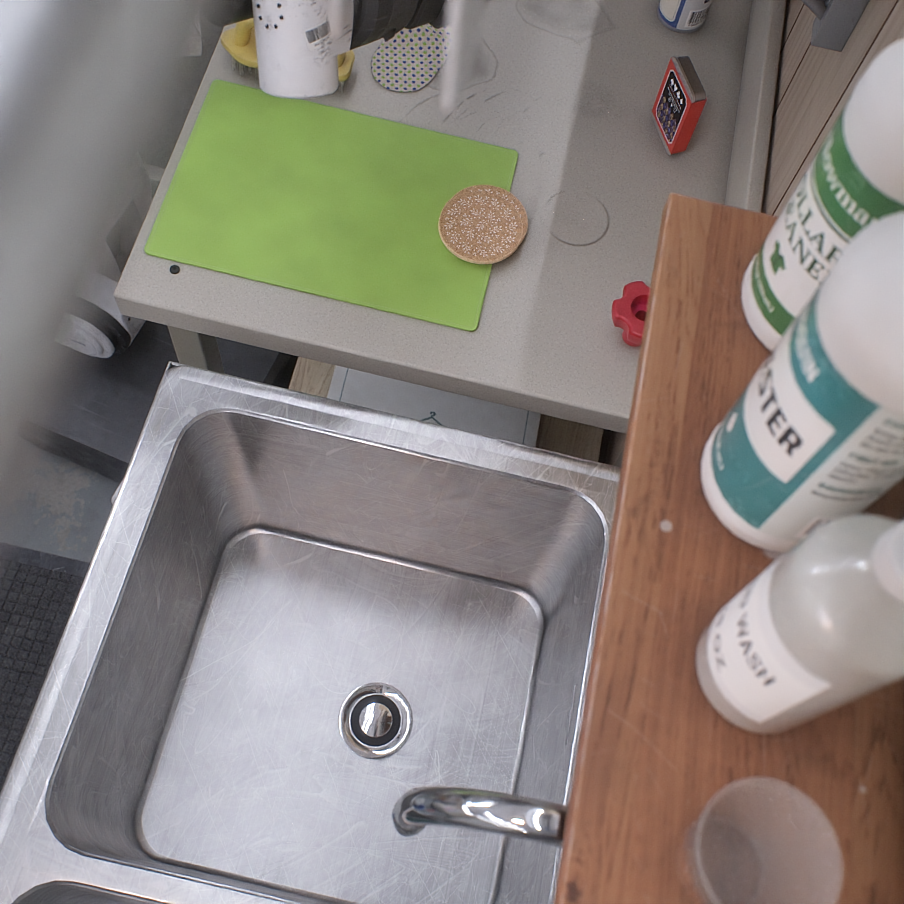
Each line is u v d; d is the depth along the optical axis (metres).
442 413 1.813
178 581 1.154
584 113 1.298
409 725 1.251
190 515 1.146
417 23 0.923
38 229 0.071
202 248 1.165
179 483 1.082
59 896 0.938
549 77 1.318
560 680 1.109
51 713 0.932
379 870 1.185
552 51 1.336
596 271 1.203
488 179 1.240
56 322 0.073
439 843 1.202
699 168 1.278
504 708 1.271
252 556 1.322
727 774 0.524
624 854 0.504
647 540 0.572
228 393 1.076
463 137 1.266
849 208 0.516
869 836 0.518
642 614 0.554
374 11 0.843
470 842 1.205
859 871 0.511
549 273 1.196
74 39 0.076
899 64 0.470
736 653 0.485
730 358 0.625
